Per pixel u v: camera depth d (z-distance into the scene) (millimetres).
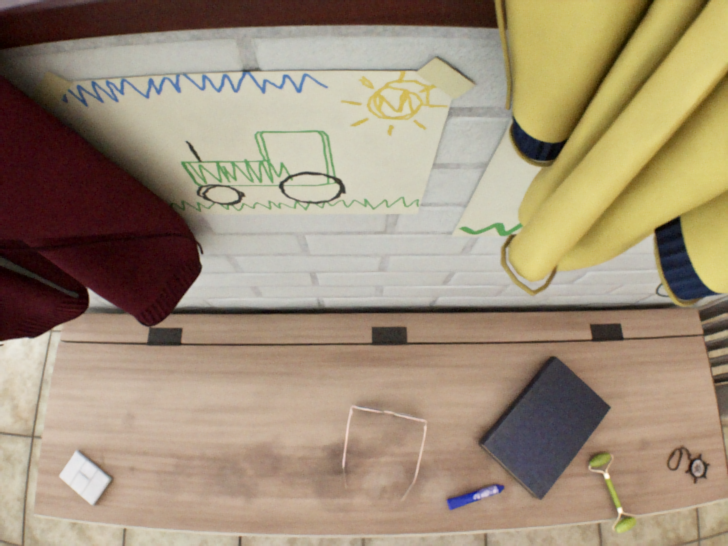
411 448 761
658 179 162
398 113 316
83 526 1072
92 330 833
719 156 134
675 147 150
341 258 609
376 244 559
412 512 721
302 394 795
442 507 724
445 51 264
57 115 307
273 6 214
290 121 324
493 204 453
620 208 191
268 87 289
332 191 424
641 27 151
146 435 762
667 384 803
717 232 178
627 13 150
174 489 728
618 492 730
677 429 770
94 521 702
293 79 283
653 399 792
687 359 821
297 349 826
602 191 165
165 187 413
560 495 730
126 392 790
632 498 725
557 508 722
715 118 129
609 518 714
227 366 812
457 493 733
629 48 160
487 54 266
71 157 276
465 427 775
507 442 736
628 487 732
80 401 781
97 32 222
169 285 499
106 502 715
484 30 250
